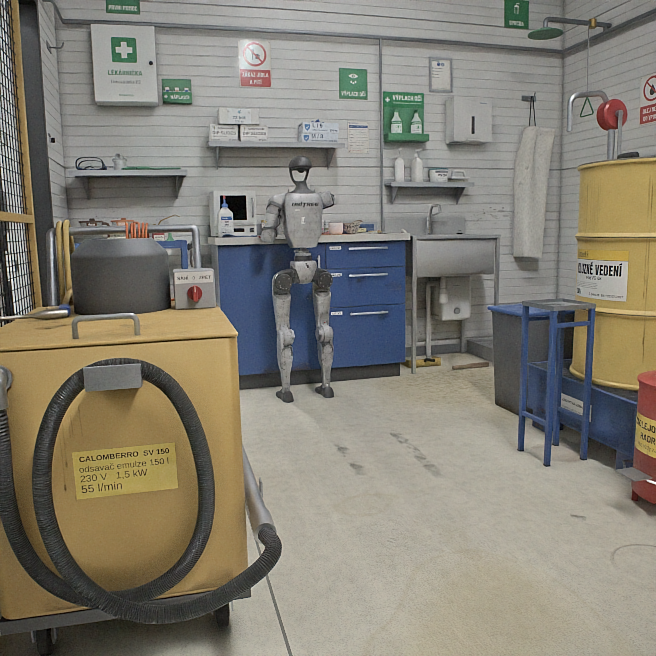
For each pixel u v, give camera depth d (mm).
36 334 1246
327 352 3338
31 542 1173
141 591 1194
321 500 2080
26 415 1135
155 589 1195
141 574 1241
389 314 3673
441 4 4054
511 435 2682
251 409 3166
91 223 3477
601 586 1528
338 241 3491
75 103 3569
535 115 4361
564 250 4505
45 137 3027
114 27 3433
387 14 3971
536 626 1382
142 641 1360
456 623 1405
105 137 3643
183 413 1153
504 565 1645
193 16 3664
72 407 1155
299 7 3819
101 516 1201
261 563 1109
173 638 1370
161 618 1100
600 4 3925
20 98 2155
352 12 3910
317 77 3917
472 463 2375
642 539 1752
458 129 4076
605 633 1346
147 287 1563
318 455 2500
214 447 1240
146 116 3686
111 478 1195
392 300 3664
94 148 3636
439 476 2259
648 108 3601
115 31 3437
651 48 3538
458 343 4475
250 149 3878
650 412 1867
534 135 4266
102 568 1218
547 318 2427
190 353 1198
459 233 4252
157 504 1227
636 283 2223
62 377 1142
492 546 1747
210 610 1107
